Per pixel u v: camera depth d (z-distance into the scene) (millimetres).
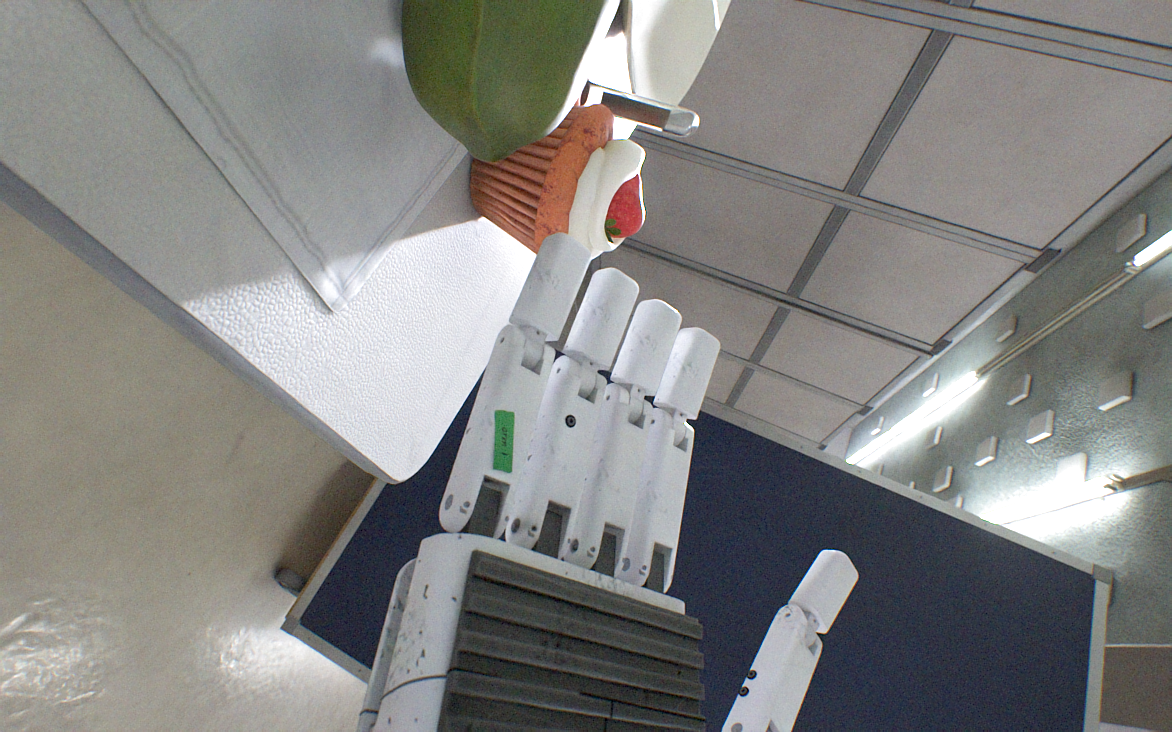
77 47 106
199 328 156
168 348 987
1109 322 5407
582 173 231
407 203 217
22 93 101
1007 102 1570
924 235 2046
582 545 151
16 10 96
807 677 184
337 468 1647
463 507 130
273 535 1487
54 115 106
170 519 1143
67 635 1027
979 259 2024
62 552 954
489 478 137
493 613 113
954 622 1351
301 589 1543
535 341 154
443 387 315
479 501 134
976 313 2226
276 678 1804
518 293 364
